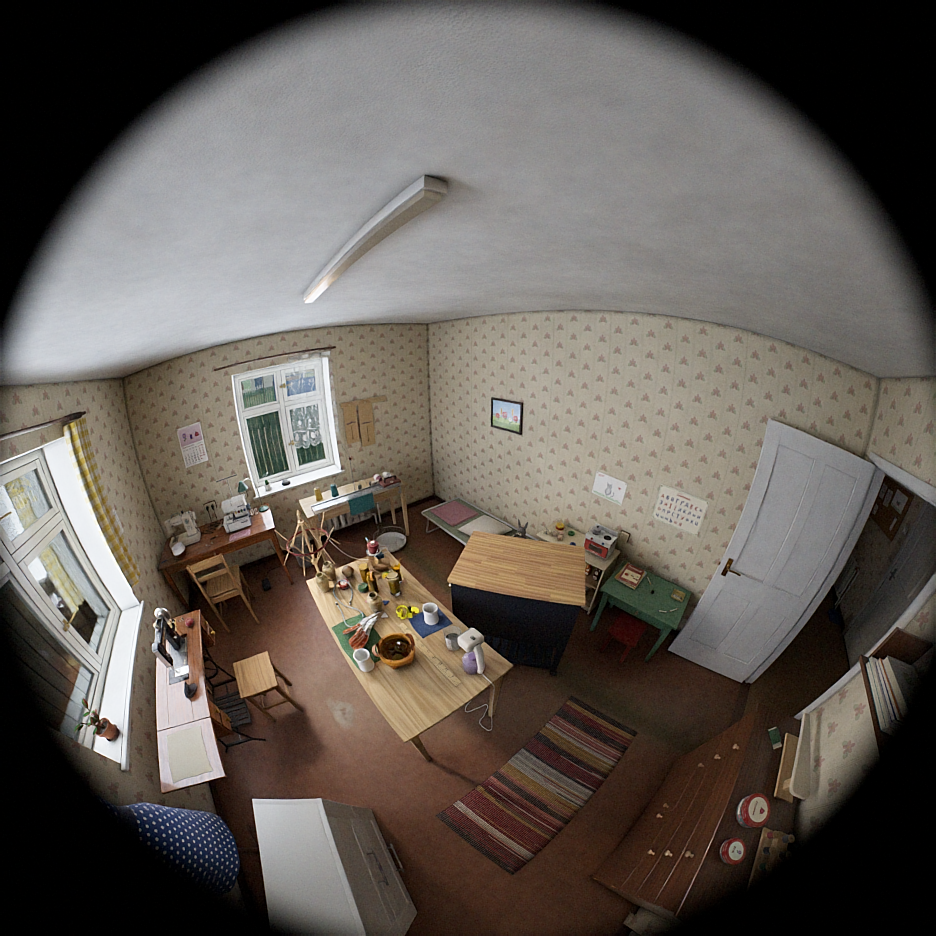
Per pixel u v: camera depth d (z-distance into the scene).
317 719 1.394
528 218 0.567
